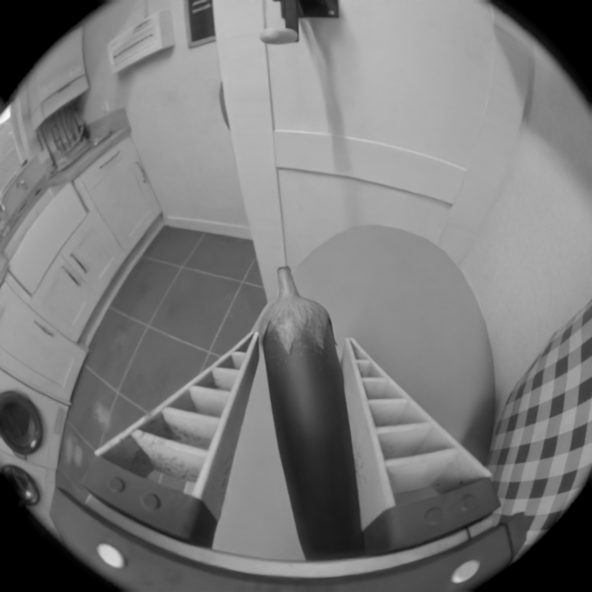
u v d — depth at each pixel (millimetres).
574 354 64
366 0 139
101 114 929
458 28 120
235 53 269
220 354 1215
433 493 193
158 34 454
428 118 296
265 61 281
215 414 76
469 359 286
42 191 813
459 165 340
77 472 717
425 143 337
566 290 155
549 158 163
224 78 323
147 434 51
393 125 333
